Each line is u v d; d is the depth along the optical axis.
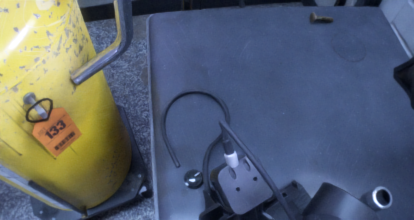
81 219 0.812
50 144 0.425
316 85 0.558
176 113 0.519
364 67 0.583
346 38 0.621
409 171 0.474
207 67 0.570
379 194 0.408
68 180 0.592
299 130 0.509
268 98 0.539
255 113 0.523
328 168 0.476
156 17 0.634
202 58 0.580
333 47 0.606
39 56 0.346
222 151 0.487
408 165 0.480
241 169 0.276
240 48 0.594
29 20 0.332
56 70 0.387
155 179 0.478
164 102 0.530
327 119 0.521
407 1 0.732
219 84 0.550
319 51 0.599
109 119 0.627
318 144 0.497
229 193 0.268
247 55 0.586
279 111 0.527
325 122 0.518
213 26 0.622
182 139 0.495
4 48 0.313
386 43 0.621
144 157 1.021
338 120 0.521
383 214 0.438
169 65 0.569
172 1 1.312
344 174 0.471
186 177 0.461
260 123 0.514
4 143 0.394
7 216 0.896
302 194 0.426
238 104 0.531
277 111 0.526
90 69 0.418
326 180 0.466
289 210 0.251
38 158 0.470
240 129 0.507
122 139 0.755
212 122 0.512
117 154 0.727
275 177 0.468
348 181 0.465
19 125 0.384
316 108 0.532
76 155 0.545
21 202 0.923
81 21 0.452
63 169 0.546
